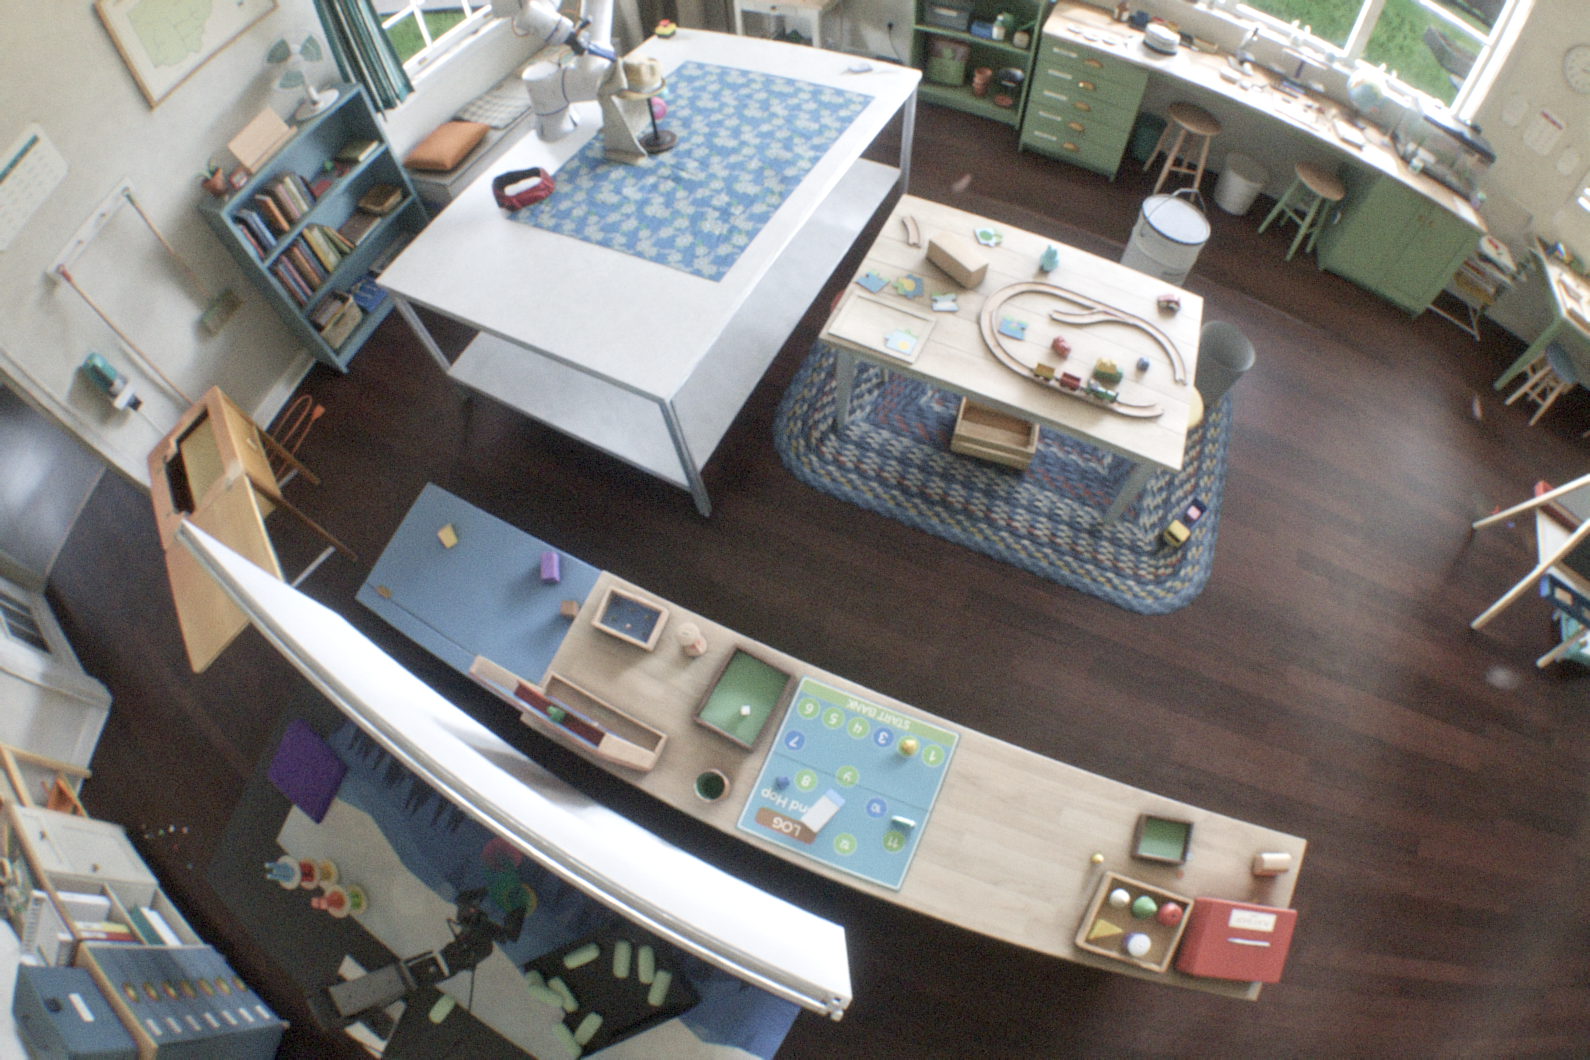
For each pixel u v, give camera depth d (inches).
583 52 73.65
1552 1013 45.94
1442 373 110.81
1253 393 107.51
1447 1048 50.48
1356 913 66.02
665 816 78.91
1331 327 115.59
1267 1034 59.59
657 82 81.96
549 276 79.69
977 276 88.06
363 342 117.01
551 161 91.68
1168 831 49.24
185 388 87.81
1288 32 103.85
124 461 78.05
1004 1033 64.53
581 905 49.00
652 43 109.08
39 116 42.31
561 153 92.54
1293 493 98.11
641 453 92.91
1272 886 45.94
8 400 120.83
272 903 46.05
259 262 85.62
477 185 90.20
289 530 97.89
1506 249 100.46
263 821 50.08
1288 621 88.08
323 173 97.76
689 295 77.17
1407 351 113.34
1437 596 87.90
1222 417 104.92
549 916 48.38
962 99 142.40
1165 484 99.17
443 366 99.63
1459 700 78.96
